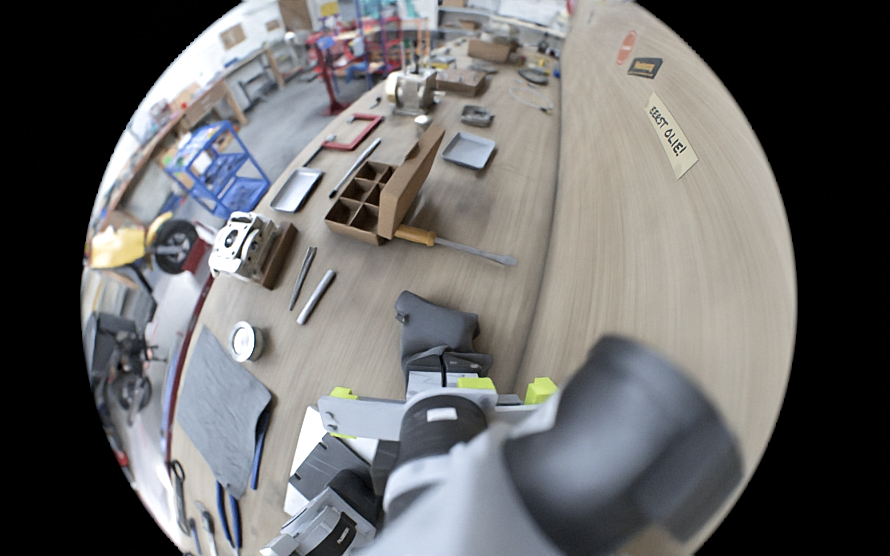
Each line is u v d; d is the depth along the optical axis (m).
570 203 0.325
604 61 0.208
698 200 0.074
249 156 1.083
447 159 0.432
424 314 0.274
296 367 0.320
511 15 1.642
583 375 0.052
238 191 1.392
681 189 0.089
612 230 0.182
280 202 0.409
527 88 0.597
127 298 1.208
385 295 0.356
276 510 0.240
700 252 0.074
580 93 0.354
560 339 0.234
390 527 0.056
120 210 0.762
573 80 0.434
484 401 0.128
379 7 1.065
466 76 0.533
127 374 0.574
